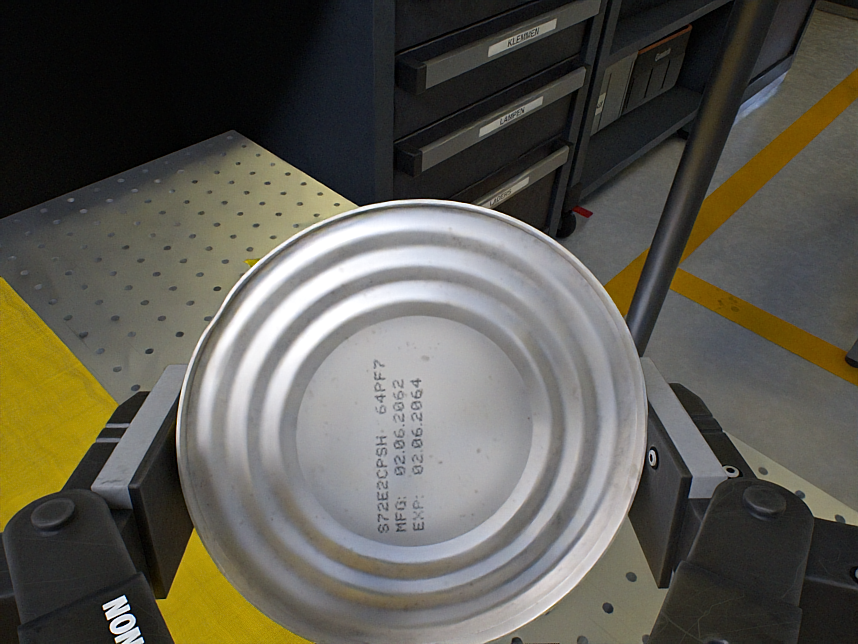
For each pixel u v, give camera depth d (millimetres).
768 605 68
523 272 108
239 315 106
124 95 1409
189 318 529
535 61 1344
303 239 105
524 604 115
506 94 1325
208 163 695
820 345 1673
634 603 380
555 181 1684
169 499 106
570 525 113
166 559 104
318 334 107
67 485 100
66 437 442
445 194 1341
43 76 1273
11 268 563
